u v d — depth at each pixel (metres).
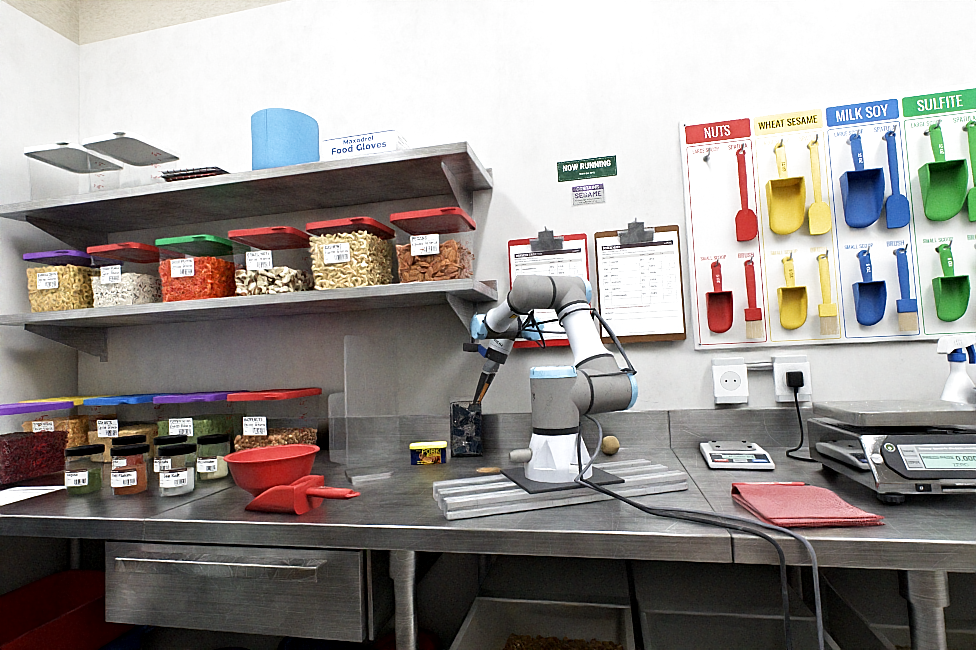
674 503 0.888
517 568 1.282
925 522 0.743
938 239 1.288
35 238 1.738
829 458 1.005
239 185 1.424
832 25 1.375
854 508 0.792
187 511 0.975
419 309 1.585
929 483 0.816
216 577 0.914
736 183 1.396
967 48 1.305
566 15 1.532
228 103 1.771
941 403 0.975
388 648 1.327
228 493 1.101
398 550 0.865
